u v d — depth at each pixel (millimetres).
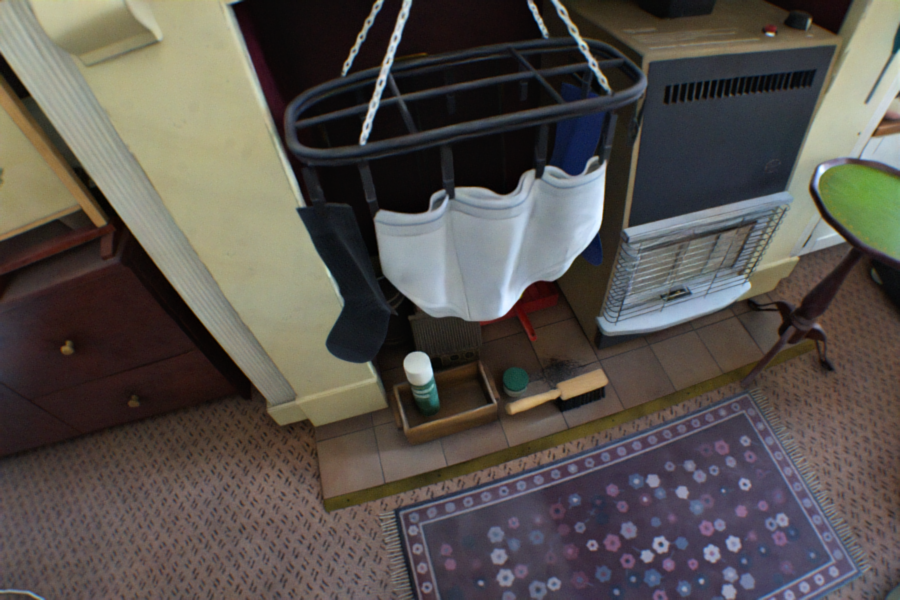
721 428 1028
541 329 1252
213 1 411
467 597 871
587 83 613
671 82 638
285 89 740
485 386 1079
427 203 1257
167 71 450
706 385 1102
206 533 989
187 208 593
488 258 601
